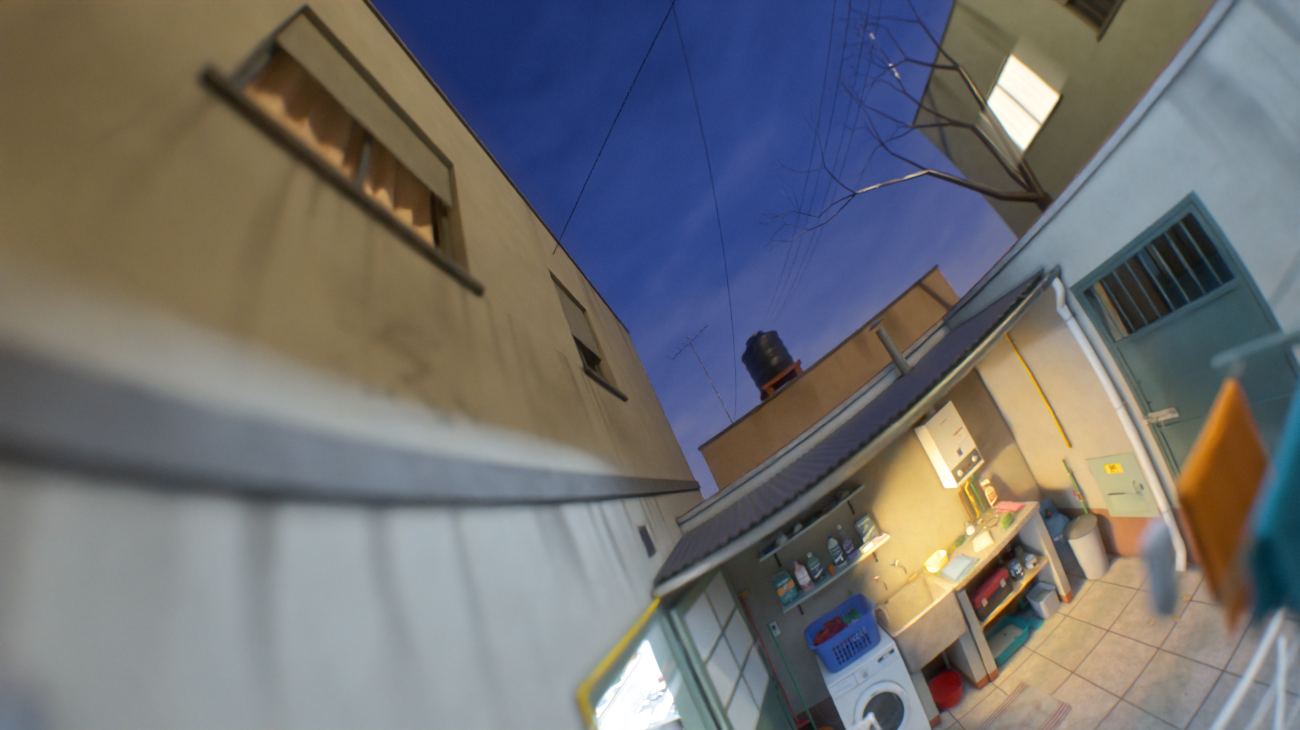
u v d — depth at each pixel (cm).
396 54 167.1
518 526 105.5
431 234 169.0
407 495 66.9
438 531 74.2
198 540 25.5
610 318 551.0
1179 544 70.0
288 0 72.7
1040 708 103.3
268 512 37.9
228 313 40.6
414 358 93.6
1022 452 214.7
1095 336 119.4
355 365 70.3
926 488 244.4
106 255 18.6
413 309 102.6
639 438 335.8
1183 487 25.8
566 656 91.9
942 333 268.1
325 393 58.9
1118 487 118.7
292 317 55.9
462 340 125.0
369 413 69.3
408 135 155.7
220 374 36.6
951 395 253.4
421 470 74.5
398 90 152.3
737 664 192.5
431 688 50.6
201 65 37.1
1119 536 120.1
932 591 208.5
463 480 87.5
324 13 96.6
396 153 136.3
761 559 260.1
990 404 237.1
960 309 241.8
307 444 48.0
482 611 73.8
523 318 197.9
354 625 43.8
